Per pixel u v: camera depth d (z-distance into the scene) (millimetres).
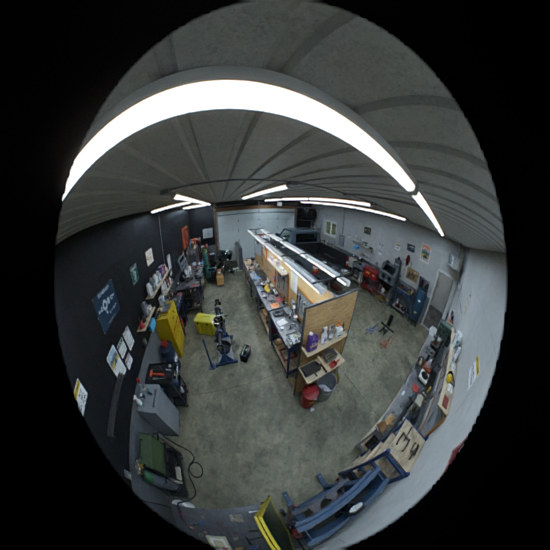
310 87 181
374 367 2992
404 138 231
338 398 2502
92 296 615
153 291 2531
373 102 176
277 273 4108
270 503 678
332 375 2626
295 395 2654
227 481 1087
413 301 4350
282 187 1871
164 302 3048
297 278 3172
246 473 1286
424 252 3672
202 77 104
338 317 2318
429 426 527
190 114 226
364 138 286
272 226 9737
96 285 719
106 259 972
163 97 90
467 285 1136
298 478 1248
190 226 7545
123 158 205
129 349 1335
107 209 556
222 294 5906
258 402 2500
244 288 6395
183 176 846
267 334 4193
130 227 1673
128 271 1642
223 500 755
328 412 2272
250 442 1789
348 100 199
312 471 1333
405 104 108
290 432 1993
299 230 6965
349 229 7561
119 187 391
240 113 296
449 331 1368
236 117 314
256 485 1122
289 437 1910
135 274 1903
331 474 1222
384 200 1680
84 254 450
